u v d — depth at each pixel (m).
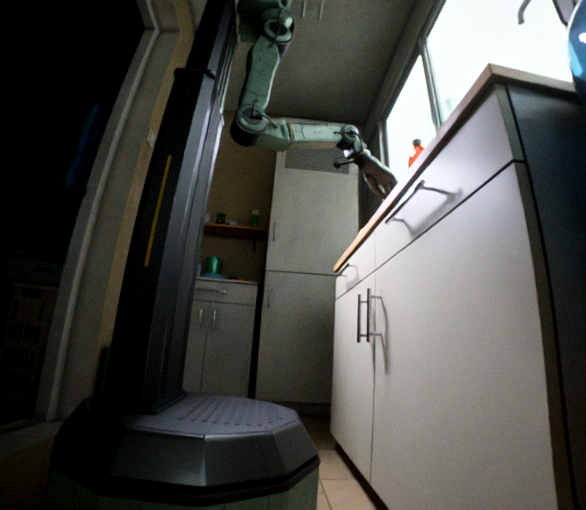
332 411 1.282
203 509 0.416
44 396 1.175
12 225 2.577
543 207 0.343
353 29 2.142
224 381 2.010
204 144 0.855
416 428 0.549
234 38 1.106
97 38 2.416
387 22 2.058
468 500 0.369
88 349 1.306
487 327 0.392
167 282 0.682
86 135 1.692
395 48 2.262
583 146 0.381
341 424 1.108
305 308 2.121
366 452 0.801
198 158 0.810
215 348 2.069
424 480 0.488
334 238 2.284
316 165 2.465
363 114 3.020
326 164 2.478
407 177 0.692
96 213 1.485
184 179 0.754
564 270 0.320
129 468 0.431
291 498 0.506
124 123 1.656
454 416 0.437
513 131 0.377
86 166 1.735
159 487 0.426
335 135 1.028
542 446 0.275
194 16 2.089
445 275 0.518
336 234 2.294
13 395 1.271
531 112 0.389
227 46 0.989
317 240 2.270
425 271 0.594
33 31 2.326
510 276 0.358
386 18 2.029
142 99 1.725
